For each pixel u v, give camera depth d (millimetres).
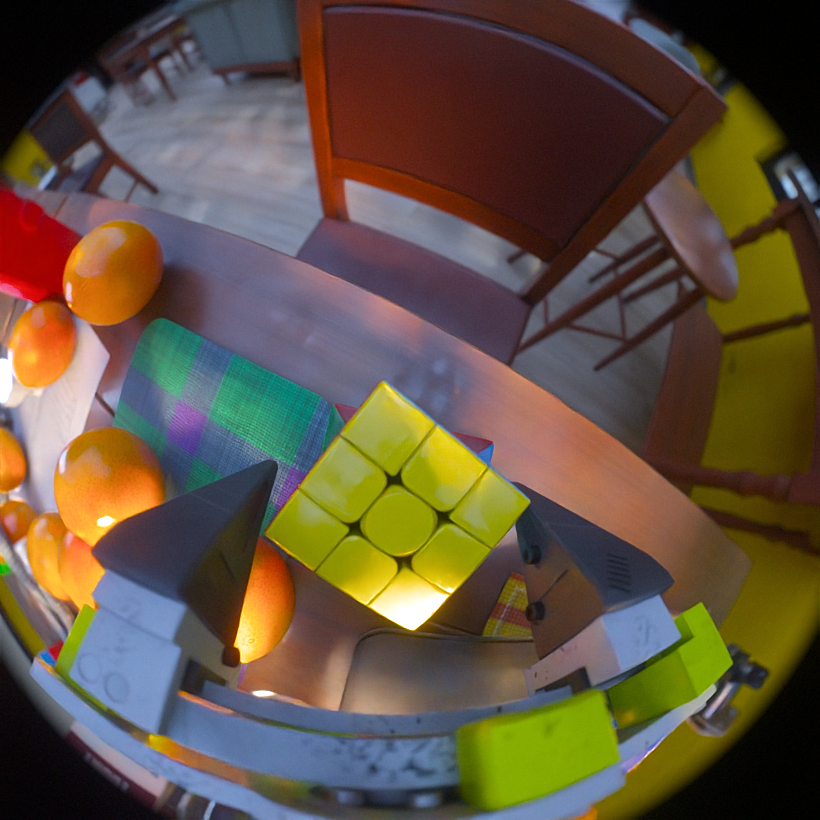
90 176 452
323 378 134
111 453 83
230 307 133
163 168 900
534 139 197
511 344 442
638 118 111
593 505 135
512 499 78
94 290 81
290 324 134
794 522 233
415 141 258
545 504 85
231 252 134
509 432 135
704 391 624
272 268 135
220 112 920
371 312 135
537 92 143
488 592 132
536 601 67
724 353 710
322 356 134
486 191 295
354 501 76
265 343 133
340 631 129
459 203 339
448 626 133
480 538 78
